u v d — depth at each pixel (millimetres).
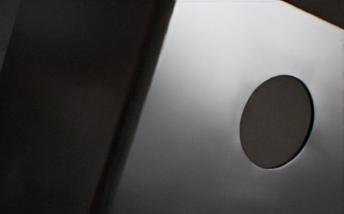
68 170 84
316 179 95
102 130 79
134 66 76
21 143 99
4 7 261
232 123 84
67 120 88
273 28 84
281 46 85
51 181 88
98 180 78
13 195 97
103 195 77
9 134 103
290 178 92
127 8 81
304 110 221
